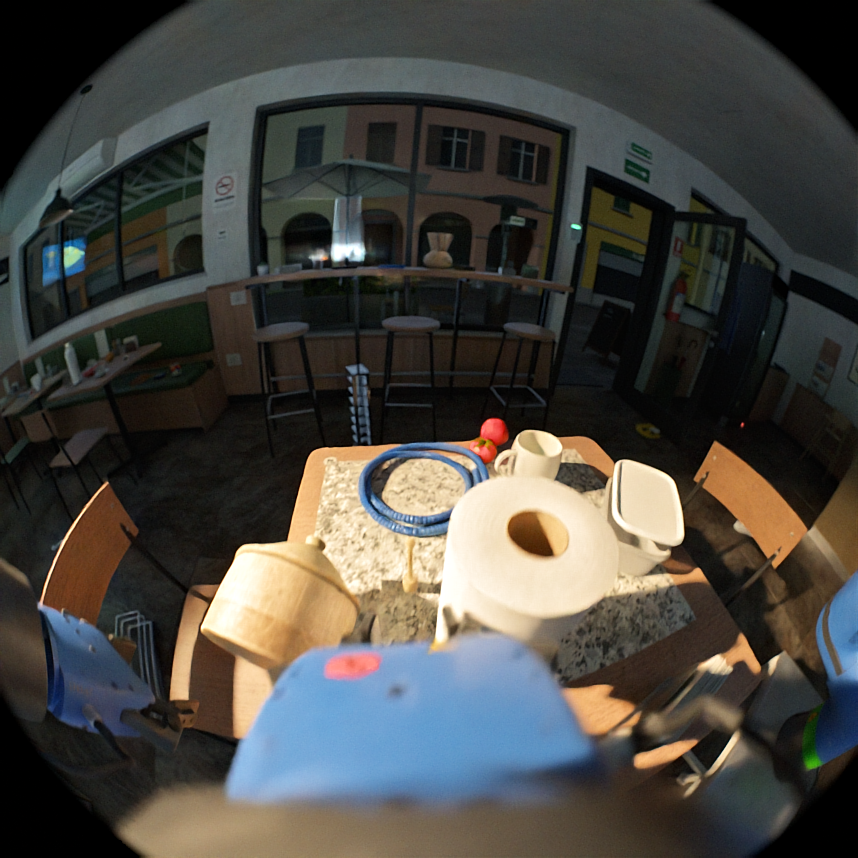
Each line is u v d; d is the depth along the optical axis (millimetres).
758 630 848
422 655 100
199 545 1141
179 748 402
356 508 510
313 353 2219
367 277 4442
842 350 1658
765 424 3140
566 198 1849
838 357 1751
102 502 358
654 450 2181
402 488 563
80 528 286
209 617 196
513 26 570
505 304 4262
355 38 675
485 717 57
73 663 51
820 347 2049
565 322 2415
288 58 720
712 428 2694
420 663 92
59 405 1278
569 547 193
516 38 689
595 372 3632
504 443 716
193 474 1528
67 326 1295
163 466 1537
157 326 1690
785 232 1690
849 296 1273
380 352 2324
